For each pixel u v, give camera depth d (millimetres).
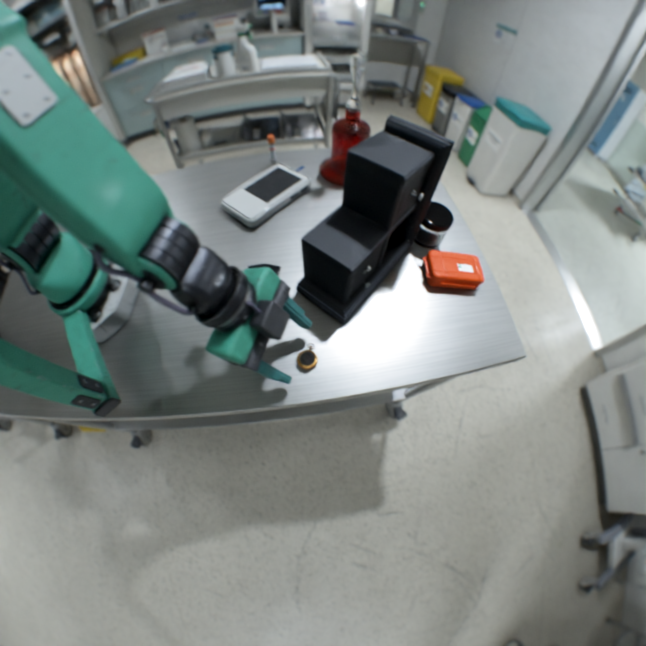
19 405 341
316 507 1045
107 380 306
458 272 449
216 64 866
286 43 1748
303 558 939
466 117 1858
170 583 821
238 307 251
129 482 1028
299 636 742
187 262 212
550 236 1816
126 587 761
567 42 738
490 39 1391
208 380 393
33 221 225
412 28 1931
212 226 524
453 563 906
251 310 267
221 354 264
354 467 1125
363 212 378
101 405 282
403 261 495
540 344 1393
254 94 1021
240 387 391
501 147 1534
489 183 1831
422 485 1086
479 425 1201
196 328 428
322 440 1176
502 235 1761
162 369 397
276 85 998
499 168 1675
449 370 408
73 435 1088
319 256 367
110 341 412
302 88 1032
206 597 811
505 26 1141
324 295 435
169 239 193
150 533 929
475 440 1169
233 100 1026
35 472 946
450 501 1047
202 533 961
